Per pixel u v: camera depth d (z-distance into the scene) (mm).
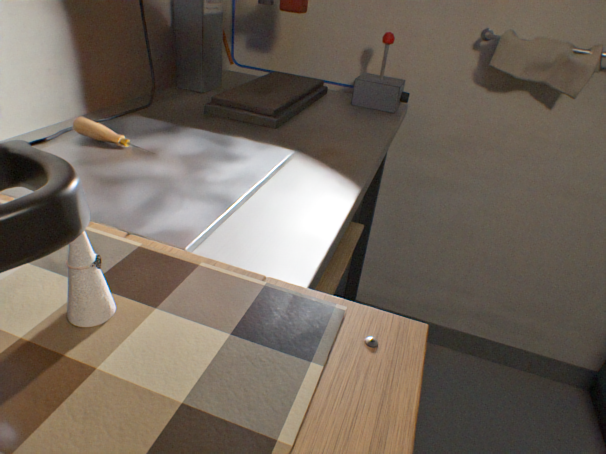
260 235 532
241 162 691
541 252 1307
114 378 259
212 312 318
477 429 1286
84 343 279
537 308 1395
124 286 331
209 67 1058
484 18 1083
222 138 775
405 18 1141
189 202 559
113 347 279
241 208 585
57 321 292
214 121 890
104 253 364
